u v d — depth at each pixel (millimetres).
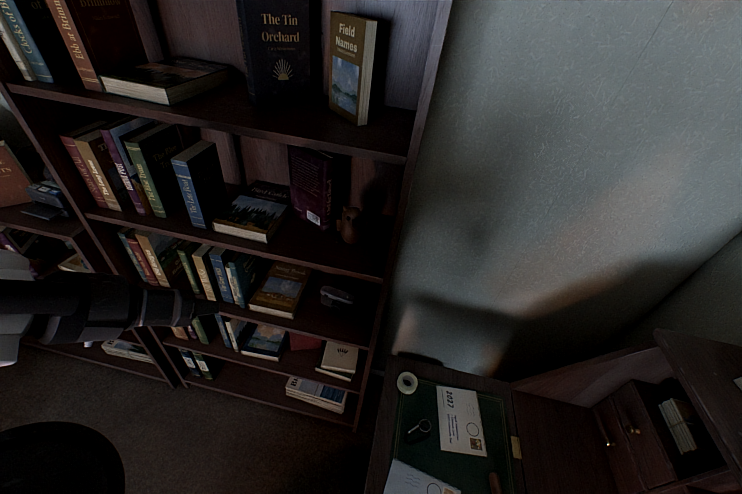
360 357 1296
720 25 585
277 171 954
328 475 1319
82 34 583
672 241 873
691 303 907
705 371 604
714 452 610
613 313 1081
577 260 975
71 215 937
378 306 829
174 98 630
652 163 758
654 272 947
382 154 562
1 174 904
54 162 746
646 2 586
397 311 1313
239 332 1227
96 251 962
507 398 874
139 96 627
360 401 1224
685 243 869
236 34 734
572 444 799
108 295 389
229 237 823
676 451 643
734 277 809
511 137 785
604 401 829
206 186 801
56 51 646
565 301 1091
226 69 754
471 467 739
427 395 857
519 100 730
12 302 304
